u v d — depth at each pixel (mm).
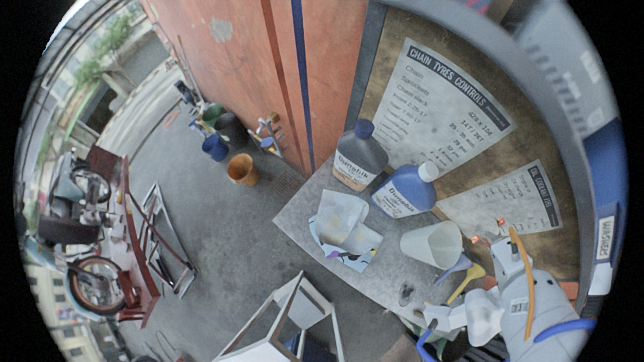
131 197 750
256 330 891
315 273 1118
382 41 136
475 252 299
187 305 886
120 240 457
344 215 389
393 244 371
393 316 866
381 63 171
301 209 405
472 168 179
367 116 294
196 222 1229
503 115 82
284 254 1169
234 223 1246
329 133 515
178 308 845
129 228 522
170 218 1221
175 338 645
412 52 123
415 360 685
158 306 778
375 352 800
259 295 1029
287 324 939
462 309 77
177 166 1464
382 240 375
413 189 235
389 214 377
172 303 852
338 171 374
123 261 403
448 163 220
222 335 817
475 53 63
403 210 304
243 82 590
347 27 162
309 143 545
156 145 1637
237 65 476
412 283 327
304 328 751
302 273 1034
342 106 360
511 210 133
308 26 193
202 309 902
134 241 513
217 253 1138
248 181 1235
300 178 1400
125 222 519
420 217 395
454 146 186
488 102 91
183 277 1003
